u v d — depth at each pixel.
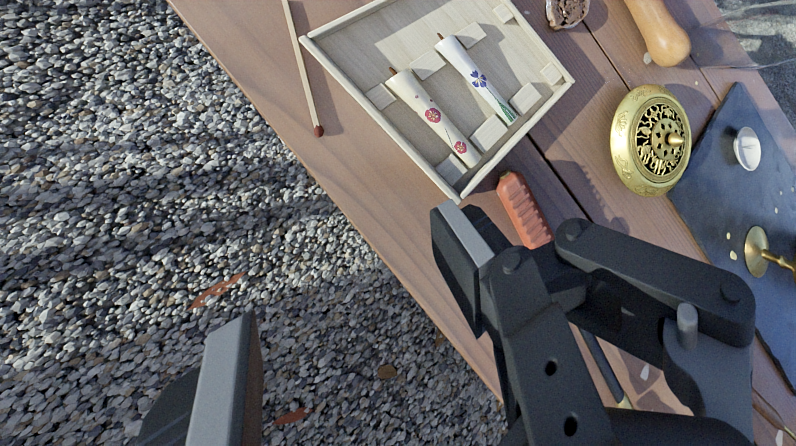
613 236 0.091
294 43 0.208
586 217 0.290
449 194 0.220
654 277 0.078
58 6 0.579
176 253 0.574
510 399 0.063
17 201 0.506
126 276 0.536
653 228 0.326
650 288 0.076
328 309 0.664
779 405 0.352
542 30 0.320
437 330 0.739
